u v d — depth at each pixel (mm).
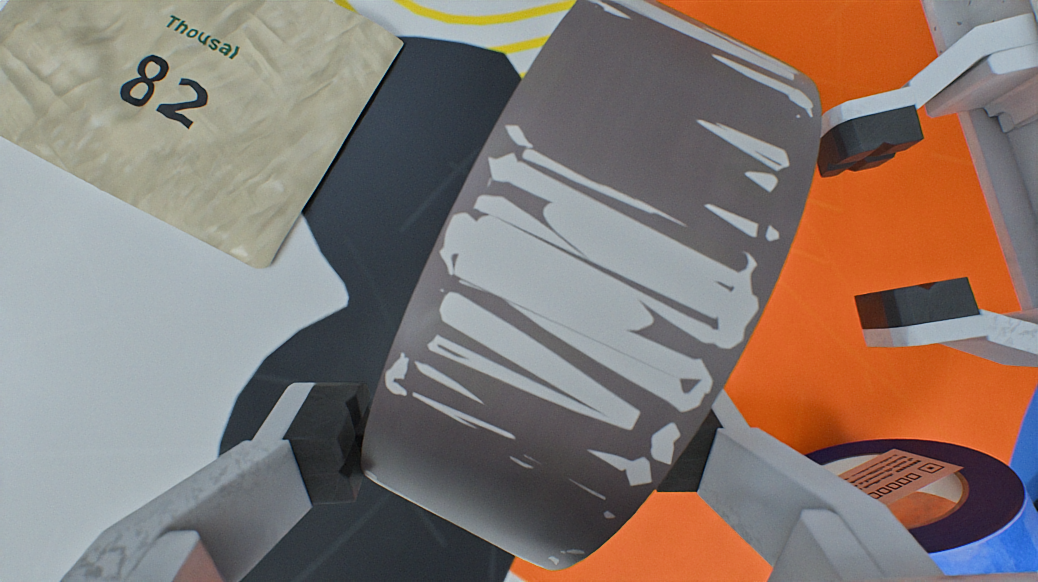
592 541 70
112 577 52
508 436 63
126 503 267
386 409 67
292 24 305
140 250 285
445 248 58
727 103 64
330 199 297
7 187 285
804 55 334
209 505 63
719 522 289
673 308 57
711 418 79
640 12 72
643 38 67
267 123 297
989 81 107
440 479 73
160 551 55
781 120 65
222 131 296
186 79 292
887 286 317
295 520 79
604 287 57
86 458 269
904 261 320
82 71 288
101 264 283
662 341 57
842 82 334
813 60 334
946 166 331
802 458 70
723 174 59
